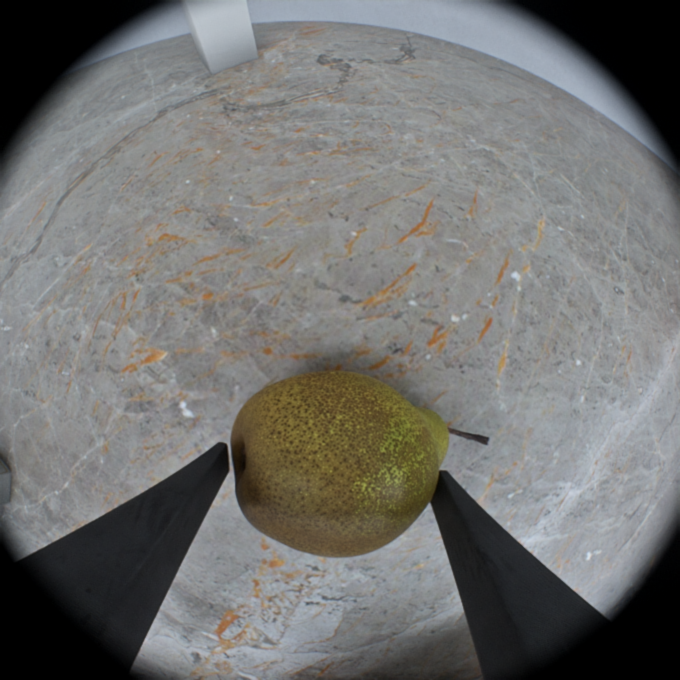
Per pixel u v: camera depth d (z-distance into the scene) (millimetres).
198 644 110
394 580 125
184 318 144
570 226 163
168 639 108
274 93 174
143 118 171
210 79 179
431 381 142
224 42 150
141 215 153
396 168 161
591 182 175
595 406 142
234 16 127
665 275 165
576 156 180
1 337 136
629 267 162
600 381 145
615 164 186
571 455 137
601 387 144
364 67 184
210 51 152
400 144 165
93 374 137
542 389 143
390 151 164
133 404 136
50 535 115
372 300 147
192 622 114
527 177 167
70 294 144
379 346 144
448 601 122
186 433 135
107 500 125
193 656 107
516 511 132
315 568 126
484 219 158
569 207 166
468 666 110
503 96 188
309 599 122
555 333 149
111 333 141
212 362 141
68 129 174
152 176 158
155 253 149
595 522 129
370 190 158
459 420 140
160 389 138
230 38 148
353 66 184
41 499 119
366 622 119
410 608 121
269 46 191
